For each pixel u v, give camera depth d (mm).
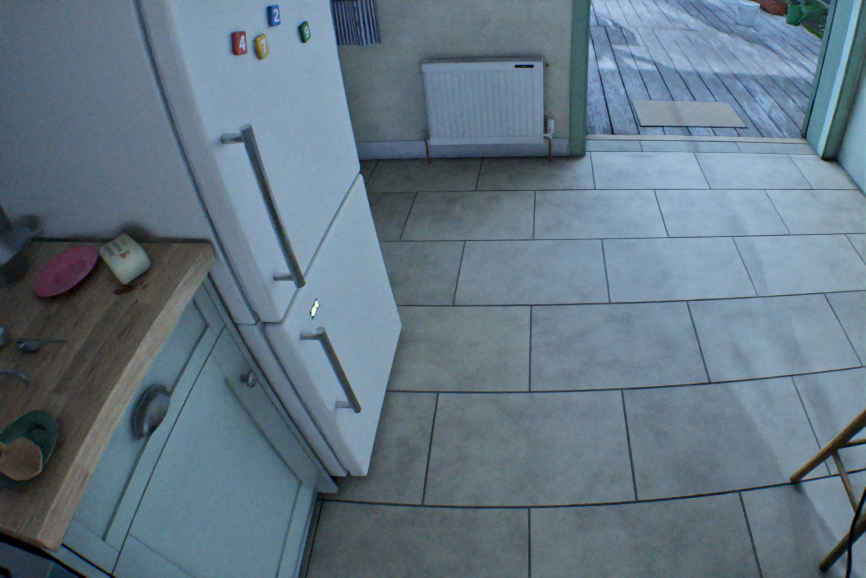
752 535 1257
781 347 1830
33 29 514
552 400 1612
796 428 1546
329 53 1138
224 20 697
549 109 2729
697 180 2757
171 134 662
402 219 2350
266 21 833
